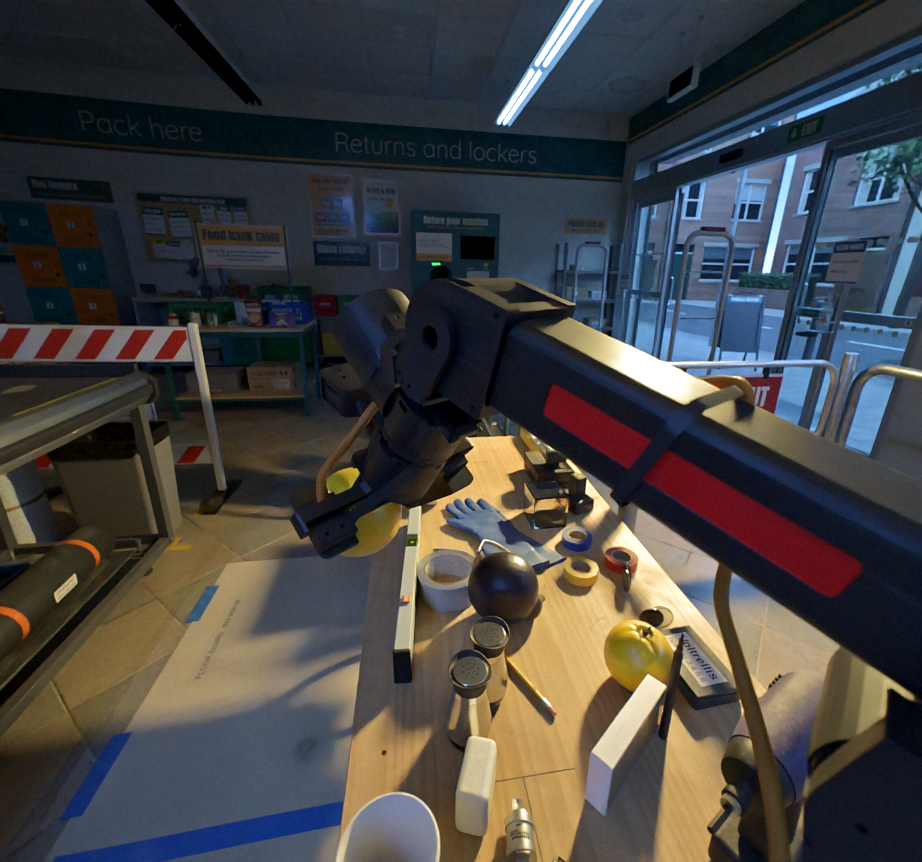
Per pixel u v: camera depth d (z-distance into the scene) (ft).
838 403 6.061
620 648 1.905
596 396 0.604
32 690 4.198
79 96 15.828
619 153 19.198
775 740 1.139
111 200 16.894
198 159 16.919
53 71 15.570
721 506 0.523
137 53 14.578
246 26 12.586
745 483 0.496
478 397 0.745
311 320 13.553
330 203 18.059
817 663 5.132
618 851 1.440
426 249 16.571
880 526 0.426
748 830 1.359
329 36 12.922
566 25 10.157
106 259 16.273
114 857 3.386
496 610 2.192
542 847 1.443
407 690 1.953
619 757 1.488
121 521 6.717
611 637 1.977
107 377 5.748
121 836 3.505
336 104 17.064
